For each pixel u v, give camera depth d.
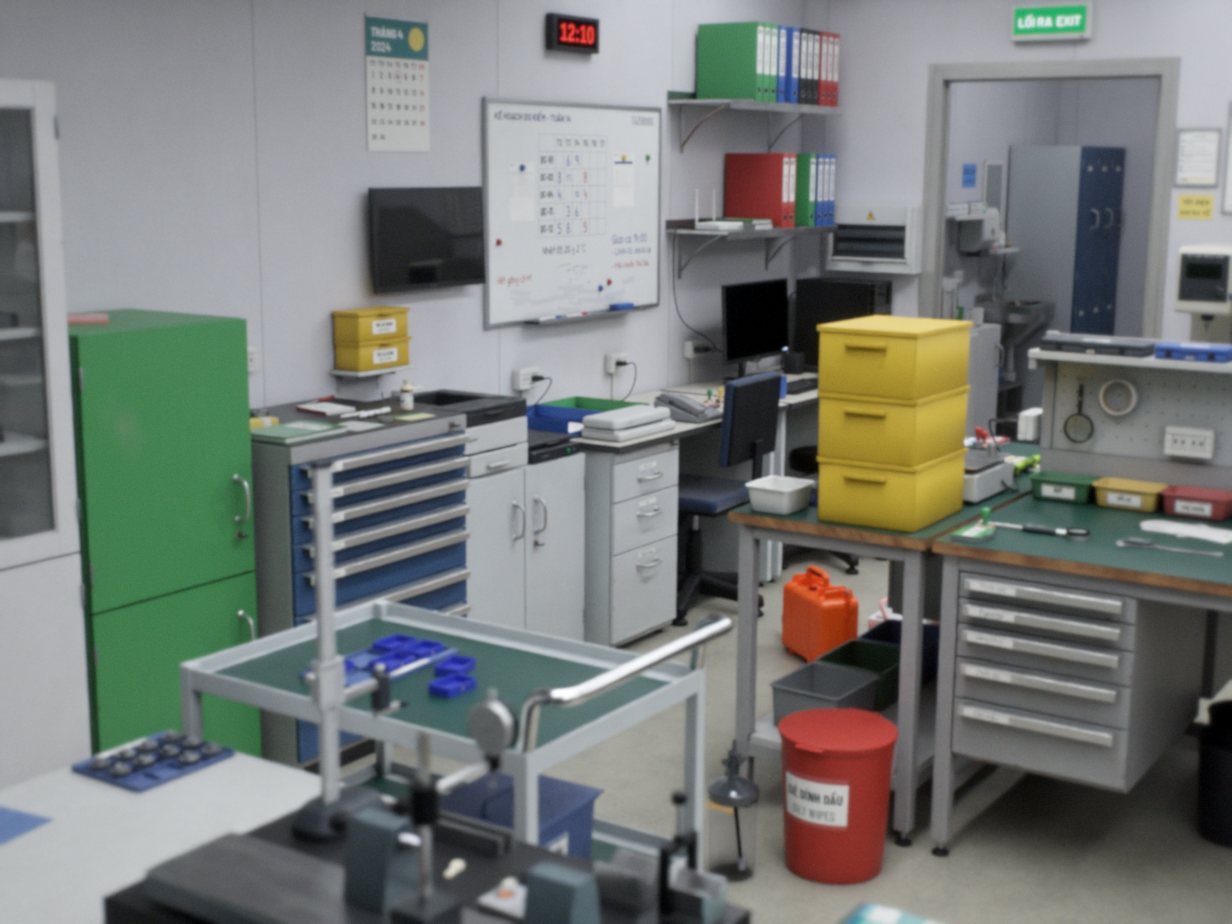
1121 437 4.277
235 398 4.121
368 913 1.713
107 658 3.869
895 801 4.008
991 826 4.145
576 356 6.172
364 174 5.089
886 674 4.394
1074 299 9.647
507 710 1.668
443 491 4.636
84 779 2.444
